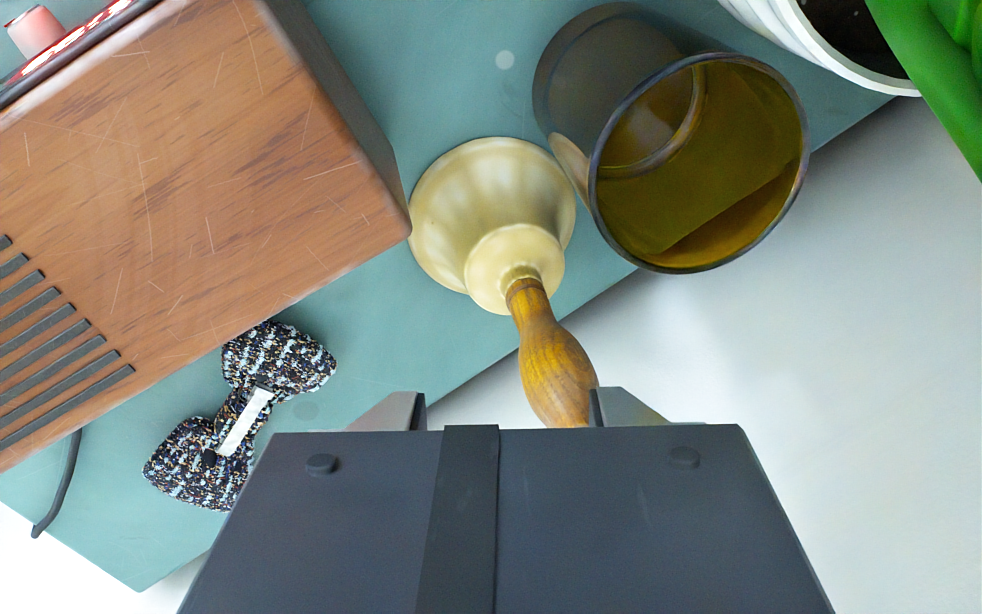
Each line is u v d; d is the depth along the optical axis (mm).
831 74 384
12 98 252
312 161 275
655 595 120
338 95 287
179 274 288
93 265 281
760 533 132
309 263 294
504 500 146
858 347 332
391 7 338
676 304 414
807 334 352
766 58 375
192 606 123
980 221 337
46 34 289
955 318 313
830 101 392
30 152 257
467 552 131
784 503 304
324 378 399
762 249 404
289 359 390
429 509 144
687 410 363
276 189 278
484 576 126
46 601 587
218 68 254
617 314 436
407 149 371
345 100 297
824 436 313
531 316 310
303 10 315
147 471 412
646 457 156
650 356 400
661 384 383
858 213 382
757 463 152
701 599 119
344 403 438
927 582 254
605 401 211
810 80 384
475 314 422
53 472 432
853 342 335
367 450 165
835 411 318
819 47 236
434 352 430
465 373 441
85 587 568
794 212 409
